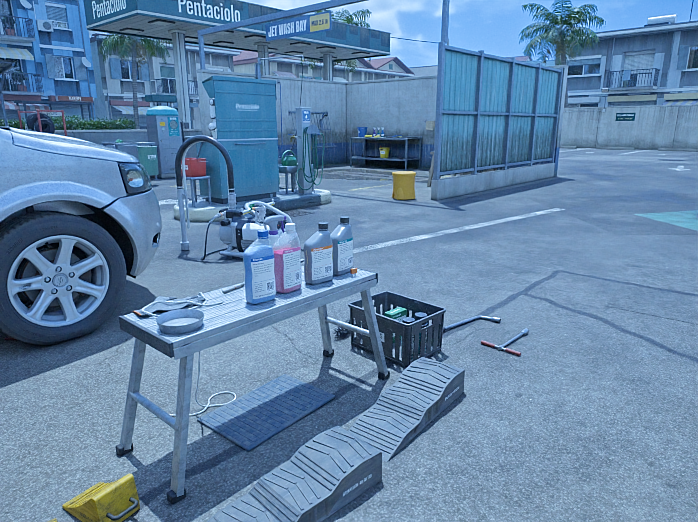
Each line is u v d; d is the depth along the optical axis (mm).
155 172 9401
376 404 1932
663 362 2362
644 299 3209
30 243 2389
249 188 6436
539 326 2789
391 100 13198
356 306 2474
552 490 1537
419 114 12716
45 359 2414
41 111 10270
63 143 2469
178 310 1585
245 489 1546
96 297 2679
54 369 2315
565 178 10509
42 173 2362
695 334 2676
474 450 1727
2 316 2350
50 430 1850
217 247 4632
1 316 2348
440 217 6105
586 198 7625
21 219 2416
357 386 2154
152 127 10621
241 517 1379
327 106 13723
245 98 6160
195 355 2450
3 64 10609
